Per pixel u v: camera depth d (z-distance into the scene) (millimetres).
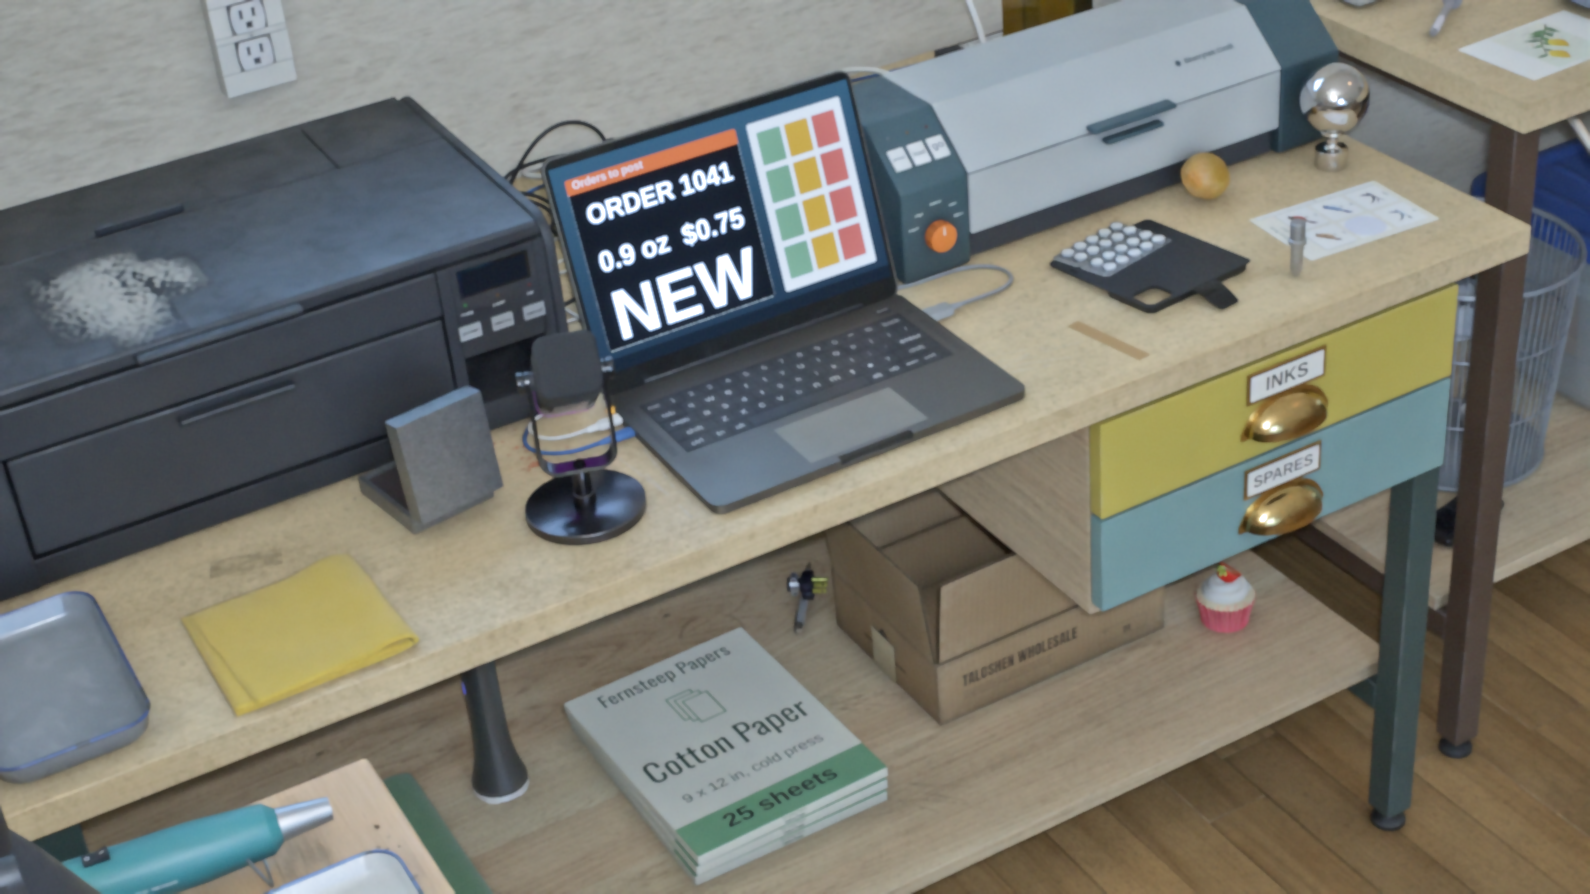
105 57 2185
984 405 1966
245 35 2218
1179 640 2596
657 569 1825
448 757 2527
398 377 1937
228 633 1778
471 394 1859
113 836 2461
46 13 2138
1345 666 2532
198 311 1847
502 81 2408
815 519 1886
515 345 2083
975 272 2191
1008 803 2388
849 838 2363
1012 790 2404
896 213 2139
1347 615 2953
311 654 1747
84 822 2484
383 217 1966
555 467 1870
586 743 2514
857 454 1926
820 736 2440
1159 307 2089
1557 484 2793
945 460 1930
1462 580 2572
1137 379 2003
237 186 2047
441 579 1830
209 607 1814
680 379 2046
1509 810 2622
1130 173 2251
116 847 1554
